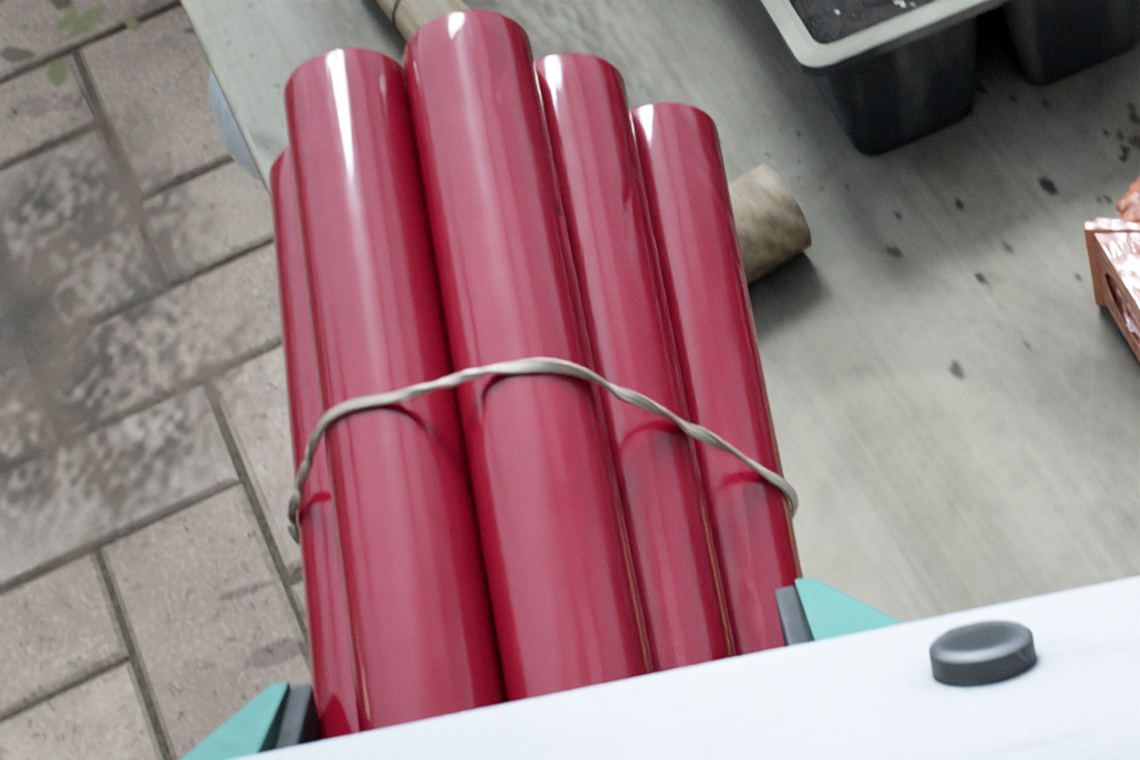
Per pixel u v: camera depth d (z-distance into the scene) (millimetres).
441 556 243
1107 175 829
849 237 829
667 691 160
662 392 263
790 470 770
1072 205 823
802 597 246
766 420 275
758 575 262
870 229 830
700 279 280
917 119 845
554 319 255
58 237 2184
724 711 156
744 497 267
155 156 2235
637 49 906
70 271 2154
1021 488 751
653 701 159
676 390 265
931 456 765
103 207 2200
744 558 263
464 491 250
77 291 2137
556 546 241
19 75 2346
